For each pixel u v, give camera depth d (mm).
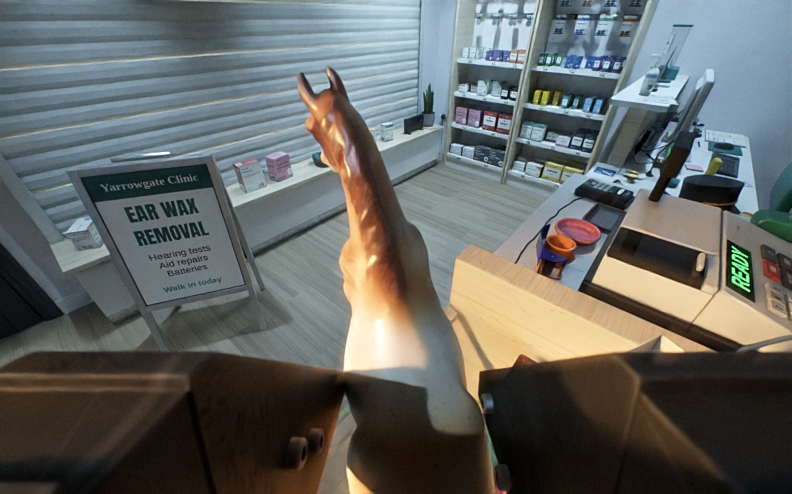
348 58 2594
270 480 60
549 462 61
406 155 3161
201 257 1503
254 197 2075
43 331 1747
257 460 55
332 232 2559
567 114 2695
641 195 754
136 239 1381
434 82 3637
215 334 1742
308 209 2475
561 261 759
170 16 1678
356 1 2468
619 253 669
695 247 587
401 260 121
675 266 613
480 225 2666
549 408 61
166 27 1681
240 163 2071
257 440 55
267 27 2051
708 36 2189
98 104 1596
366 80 2806
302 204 2412
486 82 3036
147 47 1655
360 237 122
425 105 3311
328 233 2547
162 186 1334
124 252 1386
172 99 1811
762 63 2092
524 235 949
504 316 588
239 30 1939
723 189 1322
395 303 119
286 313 1868
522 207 2921
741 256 578
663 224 650
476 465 101
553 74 2849
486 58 2936
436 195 3096
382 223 115
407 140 3036
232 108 2061
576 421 51
